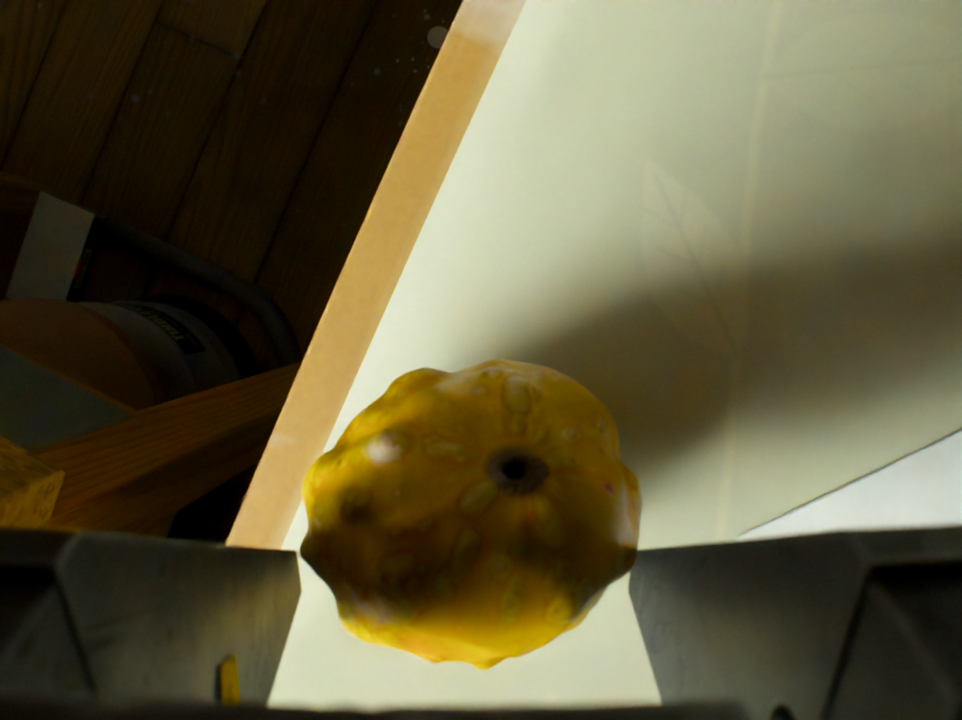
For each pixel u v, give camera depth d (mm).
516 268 184
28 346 684
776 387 182
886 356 179
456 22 180
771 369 182
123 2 984
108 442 340
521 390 133
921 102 173
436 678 195
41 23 995
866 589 61
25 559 59
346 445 146
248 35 976
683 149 178
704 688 103
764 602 83
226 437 425
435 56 962
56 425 324
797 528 183
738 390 183
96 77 996
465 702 195
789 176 177
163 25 984
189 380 828
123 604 71
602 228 182
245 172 993
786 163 177
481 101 181
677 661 117
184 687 87
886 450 181
